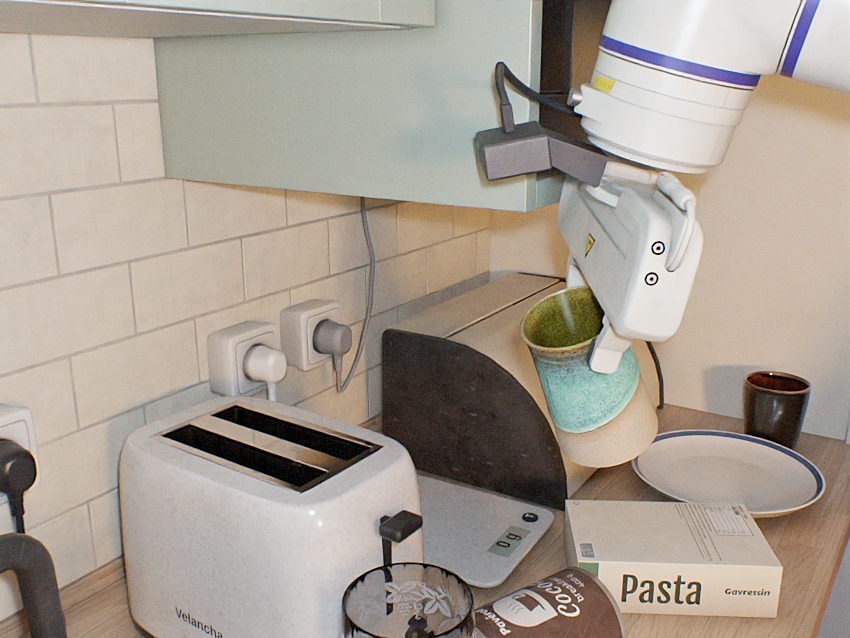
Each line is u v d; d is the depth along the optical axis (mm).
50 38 719
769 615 801
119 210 802
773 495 1023
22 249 726
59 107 735
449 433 1059
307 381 1077
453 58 632
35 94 716
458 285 1361
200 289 903
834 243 1139
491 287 1284
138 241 826
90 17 499
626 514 880
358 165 704
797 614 808
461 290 1371
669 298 489
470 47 622
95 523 834
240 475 673
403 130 671
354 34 675
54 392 773
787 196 1157
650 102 496
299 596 636
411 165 675
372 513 661
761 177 1170
